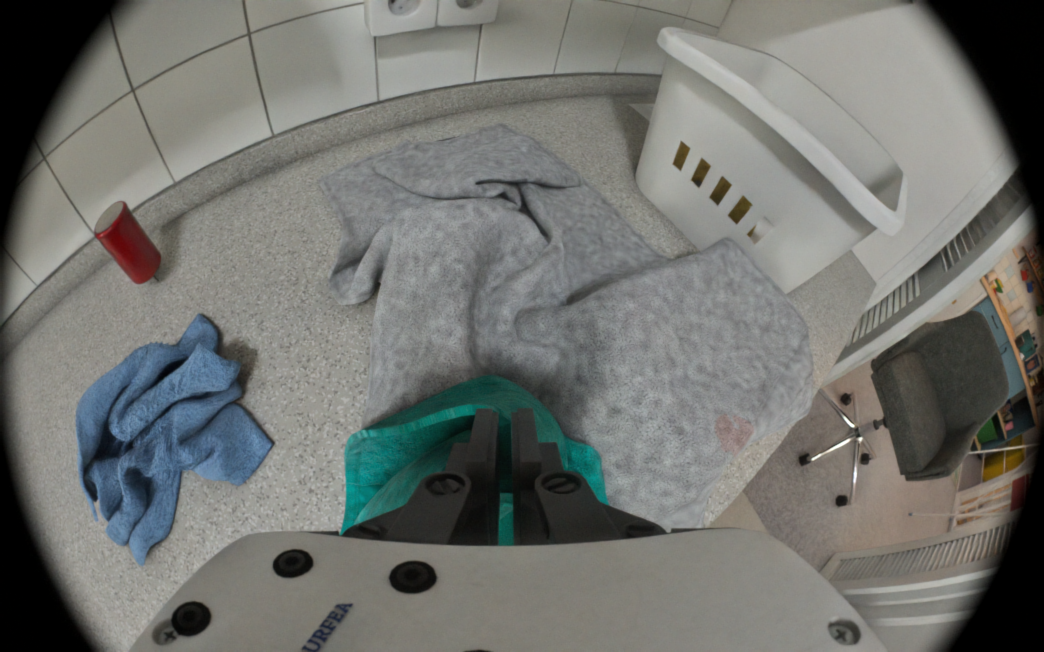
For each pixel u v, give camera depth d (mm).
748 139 304
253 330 304
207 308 303
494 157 406
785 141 270
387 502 181
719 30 577
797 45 455
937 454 799
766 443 338
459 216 289
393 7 299
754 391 255
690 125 355
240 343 295
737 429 233
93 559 150
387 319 300
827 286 489
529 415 117
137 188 274
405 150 420
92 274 282
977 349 735
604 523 66
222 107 289
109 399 180
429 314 278
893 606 618
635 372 241
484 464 87
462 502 74
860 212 231
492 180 353
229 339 294
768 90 518
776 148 283
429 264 283
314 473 261
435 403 218
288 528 235
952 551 496
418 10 308
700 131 349
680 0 472
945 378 901
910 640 441
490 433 106
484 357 294
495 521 92
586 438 268
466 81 472
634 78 619
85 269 266
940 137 294
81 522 161
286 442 266
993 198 300
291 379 291
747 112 286
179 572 187
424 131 477
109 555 162
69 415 202
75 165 176
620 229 433
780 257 349
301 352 304
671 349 261
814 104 469
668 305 277
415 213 284
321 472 262
